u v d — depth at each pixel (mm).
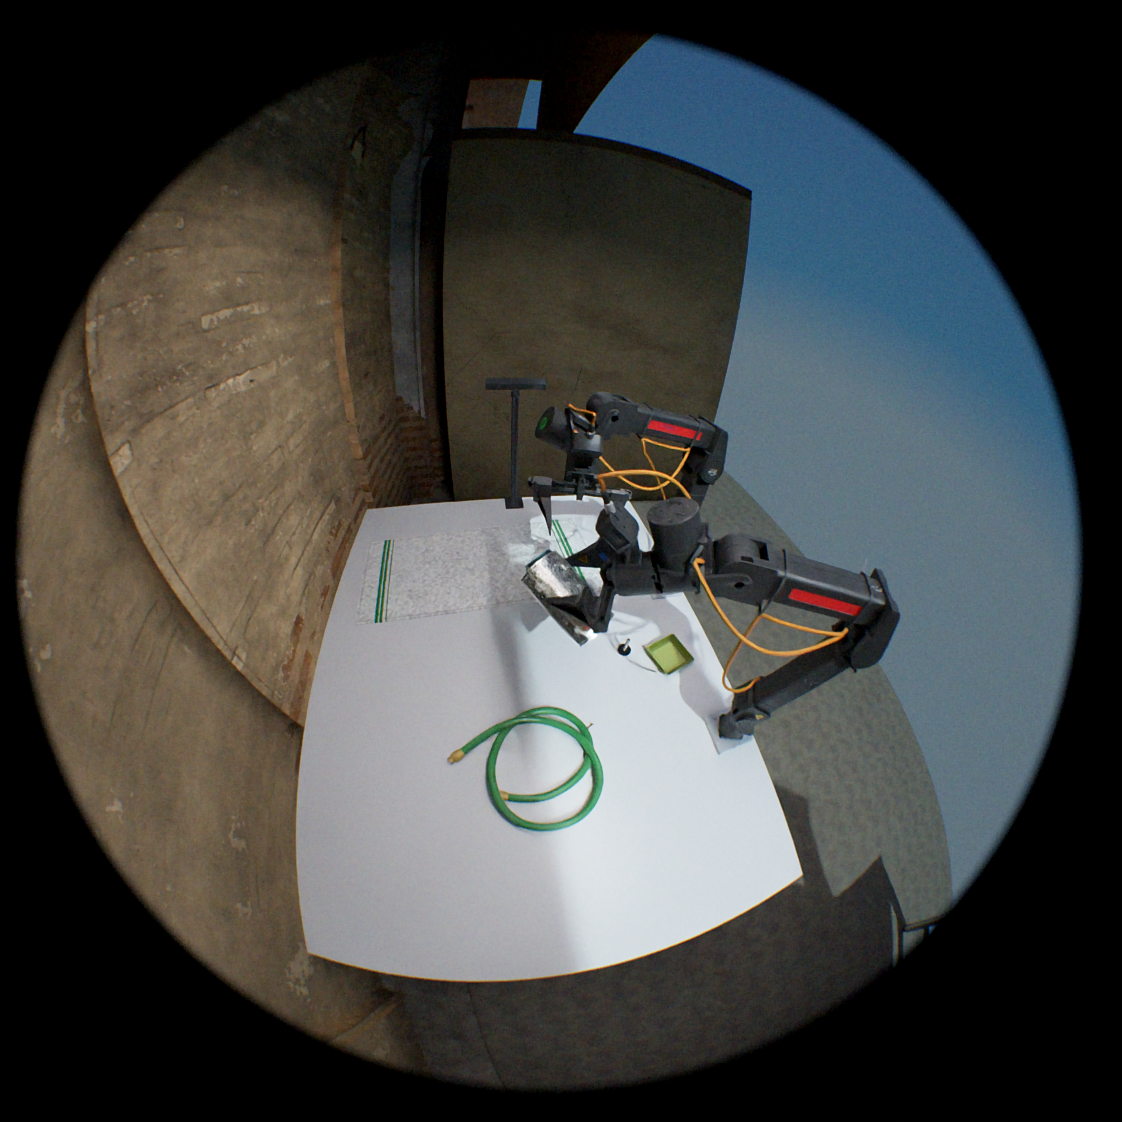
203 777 287
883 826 683
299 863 311
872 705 1251
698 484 669
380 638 727
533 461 2253
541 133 753
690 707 647
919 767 838
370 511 1096
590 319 1655
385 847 391
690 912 317
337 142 264
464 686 663
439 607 808
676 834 444
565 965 252
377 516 1076
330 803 427
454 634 759
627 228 1257
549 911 339
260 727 530
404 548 958
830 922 404
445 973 216
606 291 1540
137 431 186
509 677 689
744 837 418
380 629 746
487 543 997
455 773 524
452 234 1185
